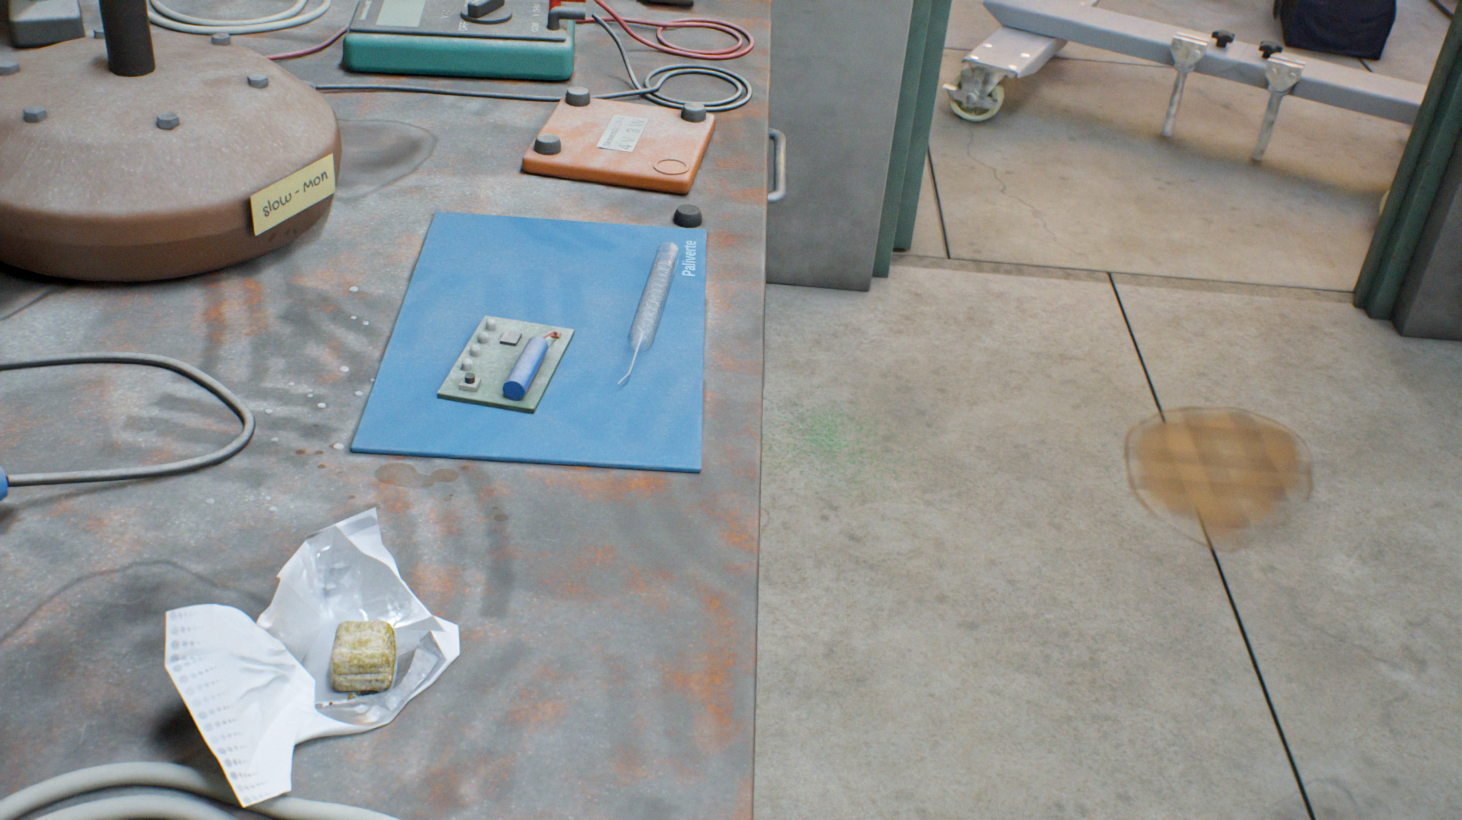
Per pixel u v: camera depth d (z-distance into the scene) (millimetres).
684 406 667
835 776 1611
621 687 523
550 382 675
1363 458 2207
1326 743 1710
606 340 709
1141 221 2821
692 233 807
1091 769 1648
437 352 688
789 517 1982
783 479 2051
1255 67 3020
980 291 2542
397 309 723
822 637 1792
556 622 548
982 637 1814
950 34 3605
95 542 565
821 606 1839
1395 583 1965
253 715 474
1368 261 2558
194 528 576
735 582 575
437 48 952
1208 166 3062
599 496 613
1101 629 1844
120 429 625
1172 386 2334
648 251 786
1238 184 2999
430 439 632
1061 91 3349
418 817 469
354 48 948
